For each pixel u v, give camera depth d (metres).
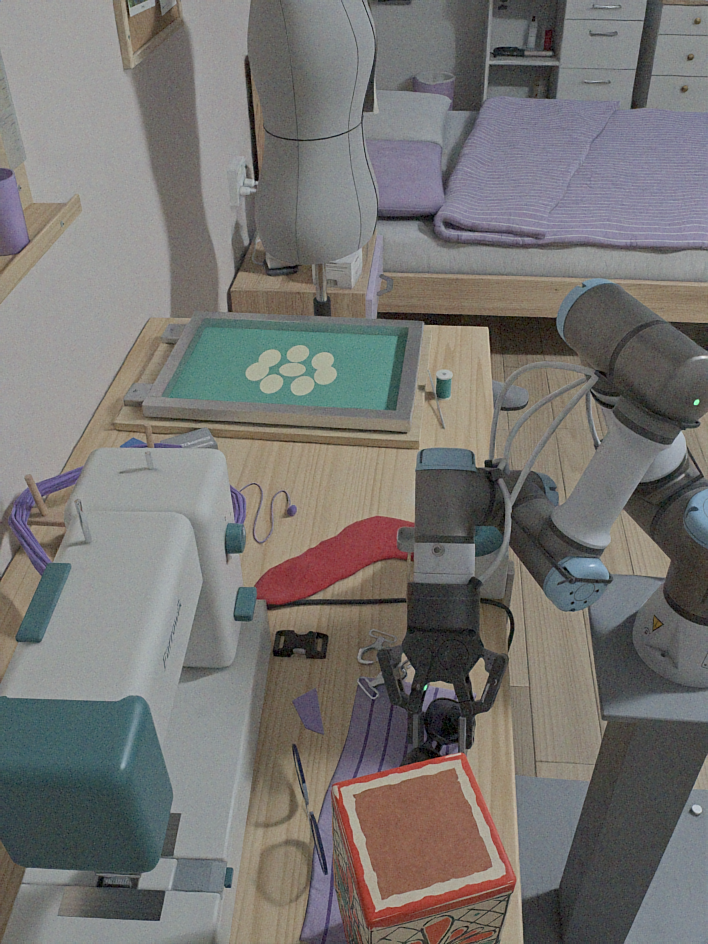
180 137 1.803
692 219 2.602
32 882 0.705
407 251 2.667
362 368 1.447
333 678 0.973
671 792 1.111
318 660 0.993
